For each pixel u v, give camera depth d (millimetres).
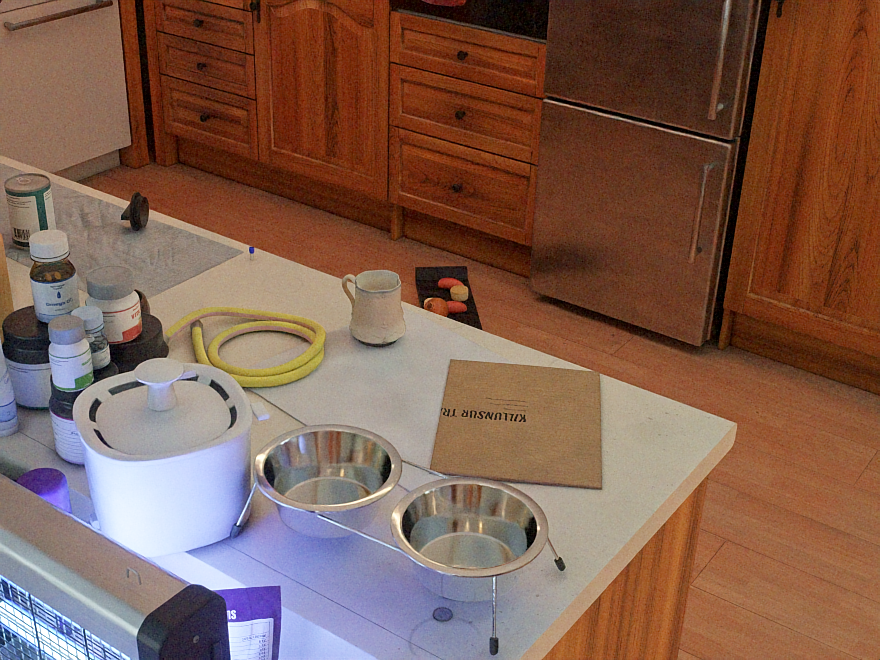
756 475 3101
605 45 3383
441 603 1321
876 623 2629
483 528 1378
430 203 4080
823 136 3195
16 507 1166
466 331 1852
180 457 1303
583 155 3565
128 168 4791
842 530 2911
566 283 3782
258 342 1804
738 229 3445
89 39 4396
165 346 1627
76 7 4304
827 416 3354
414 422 1626
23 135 4286
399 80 3955
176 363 1367
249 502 1387
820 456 3183
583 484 1511
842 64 3091
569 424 1625
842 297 3340
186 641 1046
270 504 1465
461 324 1871
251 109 4403
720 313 3646
